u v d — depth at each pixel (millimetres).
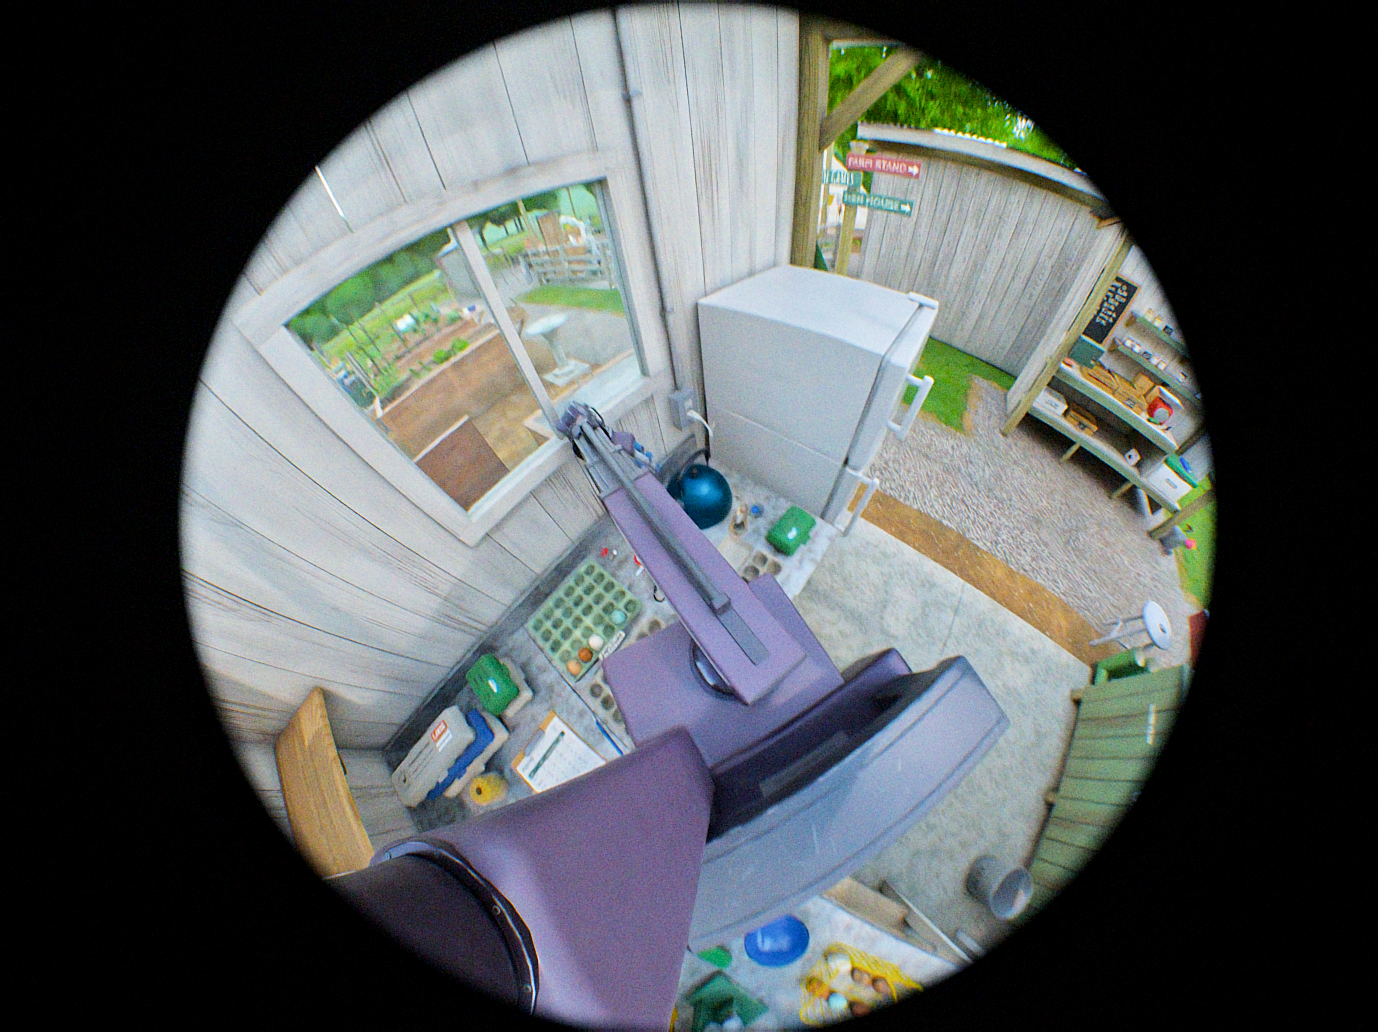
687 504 970
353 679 473
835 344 620
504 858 55
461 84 159
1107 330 1371
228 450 181
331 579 384
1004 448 2218
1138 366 1291
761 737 401
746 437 1081
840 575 1783
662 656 482
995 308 2508
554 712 746
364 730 527
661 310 726
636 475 486
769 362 782
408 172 202
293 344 206
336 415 298
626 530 434
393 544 477
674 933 80
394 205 218
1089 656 1191
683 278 714
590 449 558
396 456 409
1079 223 1236
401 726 638
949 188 1912
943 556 1761
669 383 913
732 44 306
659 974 54
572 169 352
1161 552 1369
